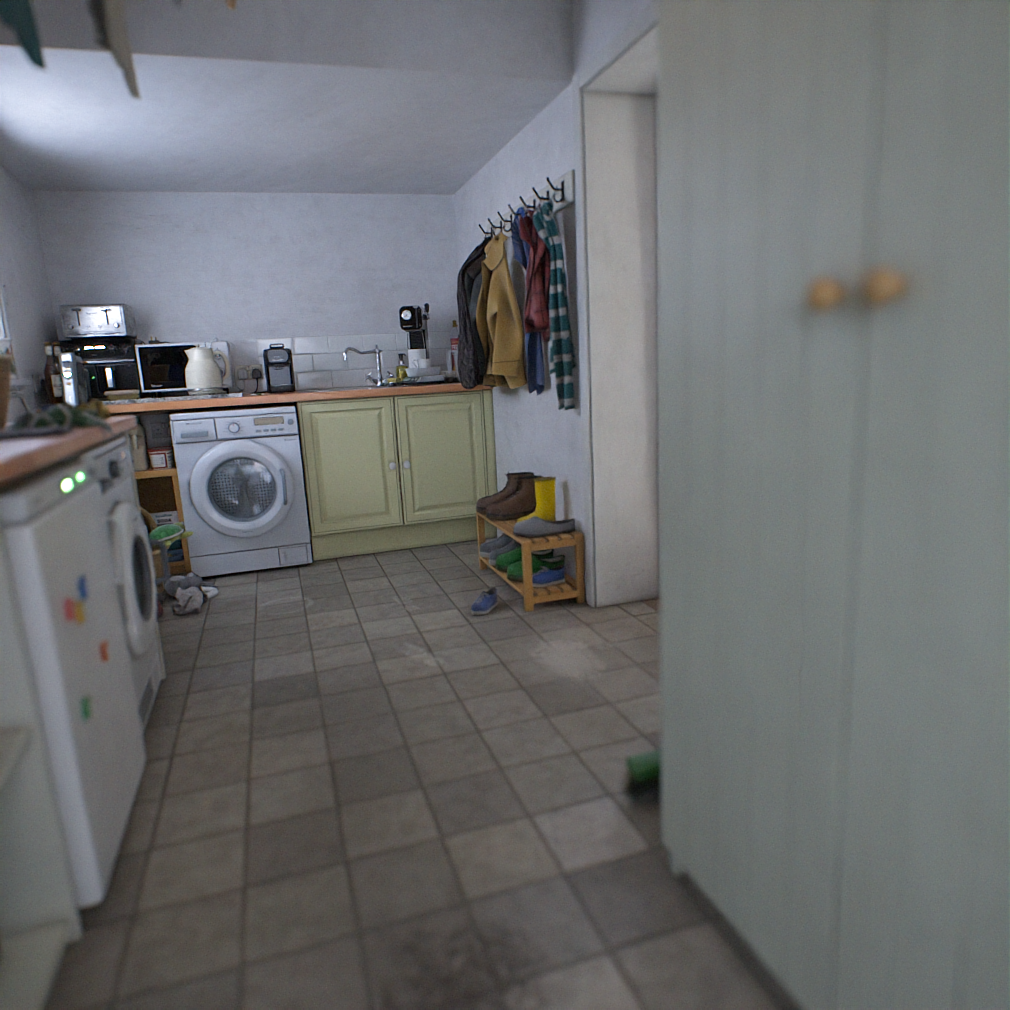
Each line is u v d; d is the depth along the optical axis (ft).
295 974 4.052
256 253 13.192
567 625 9.123
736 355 3.341
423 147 10.907
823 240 2.755
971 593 2.320
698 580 3.866
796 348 2.960
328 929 4.366
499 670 7.900
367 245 13.776
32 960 4.016
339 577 11.719
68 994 3.994
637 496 9.587
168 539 11.275
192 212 12.749
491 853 4.964
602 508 9.454
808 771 3.180
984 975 2.429
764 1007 3.702
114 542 6.247
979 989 2.454
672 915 4.337
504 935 4.250
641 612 9.434
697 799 4.131
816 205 2.769
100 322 11.775
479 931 4.294
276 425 11.800
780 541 3.190
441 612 9.833
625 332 9.109
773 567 3.256
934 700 2.502
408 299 14.198
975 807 2.395
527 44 8.355
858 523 2.745
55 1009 3.902
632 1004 3.755
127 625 6.267
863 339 2.633
